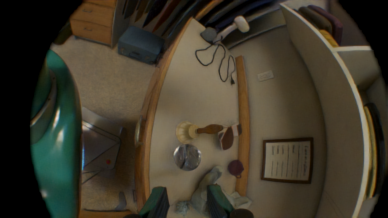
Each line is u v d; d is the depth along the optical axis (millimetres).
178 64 321
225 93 543
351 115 89
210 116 435
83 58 306
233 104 600
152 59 877
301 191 310
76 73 292
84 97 427
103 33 302
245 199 280
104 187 523
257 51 610
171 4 307
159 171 253
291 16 176
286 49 434
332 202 119
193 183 338
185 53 346
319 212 179
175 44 306
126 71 757
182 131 301
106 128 550
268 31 528
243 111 618
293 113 417
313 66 257
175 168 294
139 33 614
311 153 313
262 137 532
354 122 79
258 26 567
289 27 281
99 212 353
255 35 610
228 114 546
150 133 246
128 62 755
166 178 266
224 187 476
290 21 220
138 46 650
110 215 410
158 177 248
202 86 411
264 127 532
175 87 313
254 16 359
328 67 143
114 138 565
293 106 419
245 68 681
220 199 61
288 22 249
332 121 205
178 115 319
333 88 156
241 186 532
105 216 361
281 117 466
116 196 594
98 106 561
